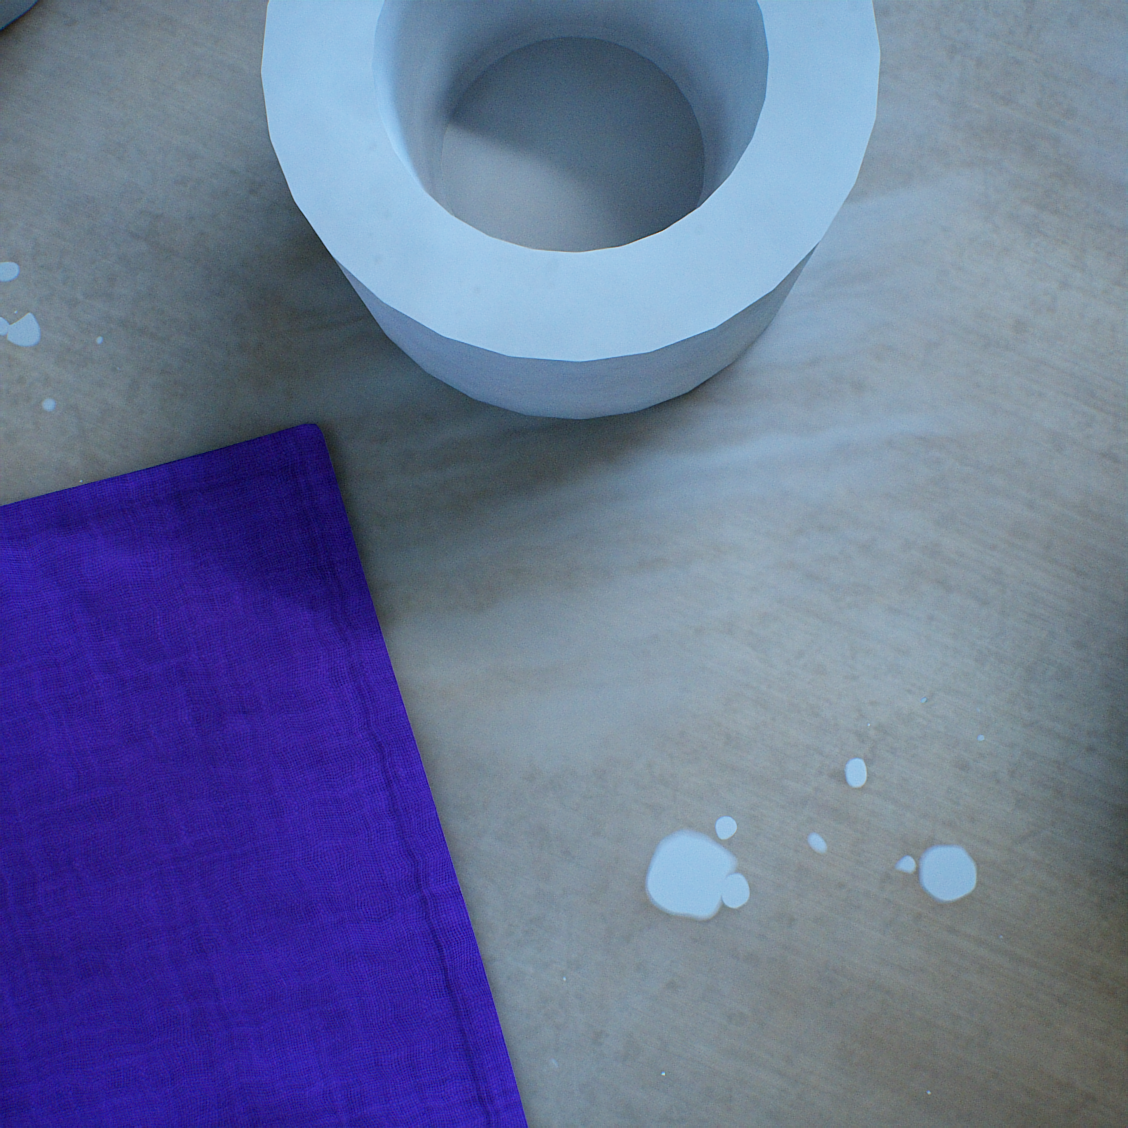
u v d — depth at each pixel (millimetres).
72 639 757
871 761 755
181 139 777
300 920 748
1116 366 767
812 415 766
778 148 661
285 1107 744
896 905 750
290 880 748
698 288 657
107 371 769
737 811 753
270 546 759
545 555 762
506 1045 747
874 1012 747
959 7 780
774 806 754
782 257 658
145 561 759
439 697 758
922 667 758
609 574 761
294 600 757
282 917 748
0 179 776
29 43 781
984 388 767
